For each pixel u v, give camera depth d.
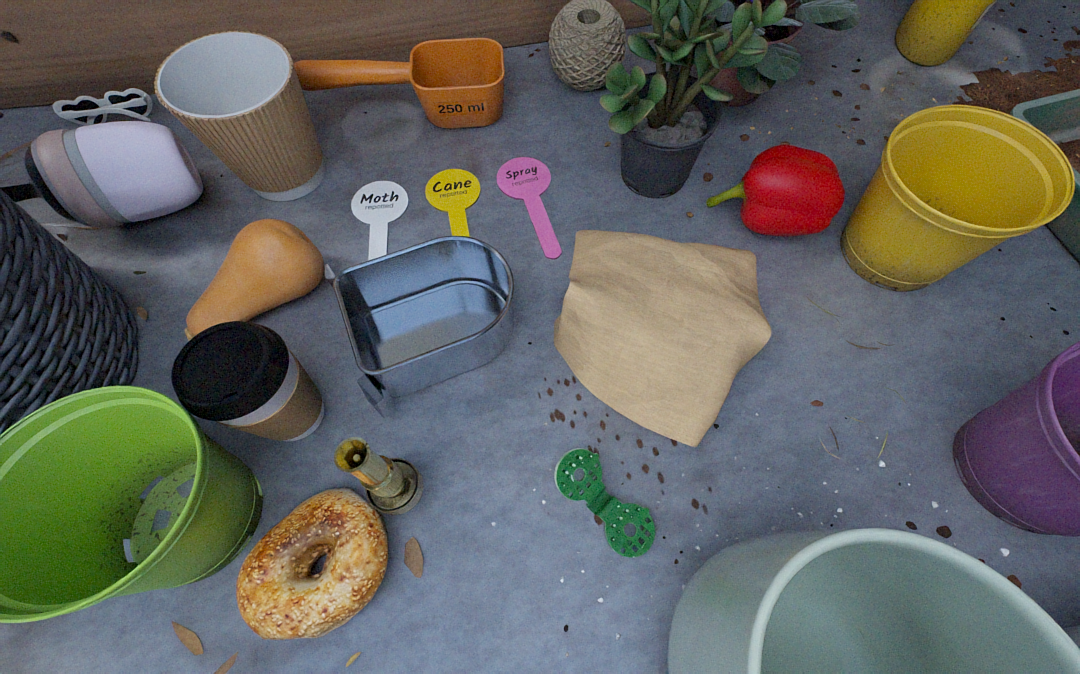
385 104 0.585
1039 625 0.224
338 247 0.501
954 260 0.422
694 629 0.280
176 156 0.474
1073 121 0.541
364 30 0.572
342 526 0.358
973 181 0.456
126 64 0.556
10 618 0.274
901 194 0.397
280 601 0.341
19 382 0.348
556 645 0.358
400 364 0.380
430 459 0.413
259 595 0.343
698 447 0.416
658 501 0.397
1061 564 0.381
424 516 0.394
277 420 0.362
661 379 0.405
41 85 0.560
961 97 0.583
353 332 0.396
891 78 0.598
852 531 0.237
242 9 0.532
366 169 0.544
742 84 0.512
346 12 0.553
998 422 0.367
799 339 0.457
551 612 0.366
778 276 0.486
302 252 0.436
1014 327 0.462
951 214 0.480
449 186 0.531
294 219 0.516
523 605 0.368
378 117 0.576
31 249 0.363
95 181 0.450
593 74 0.560
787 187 0.444
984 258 0.493
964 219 0.471
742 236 0.506
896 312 0.469
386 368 0.379
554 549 0.384
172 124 0.570
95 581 0.340
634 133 0.455
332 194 0.529
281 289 0.436
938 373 0.443
